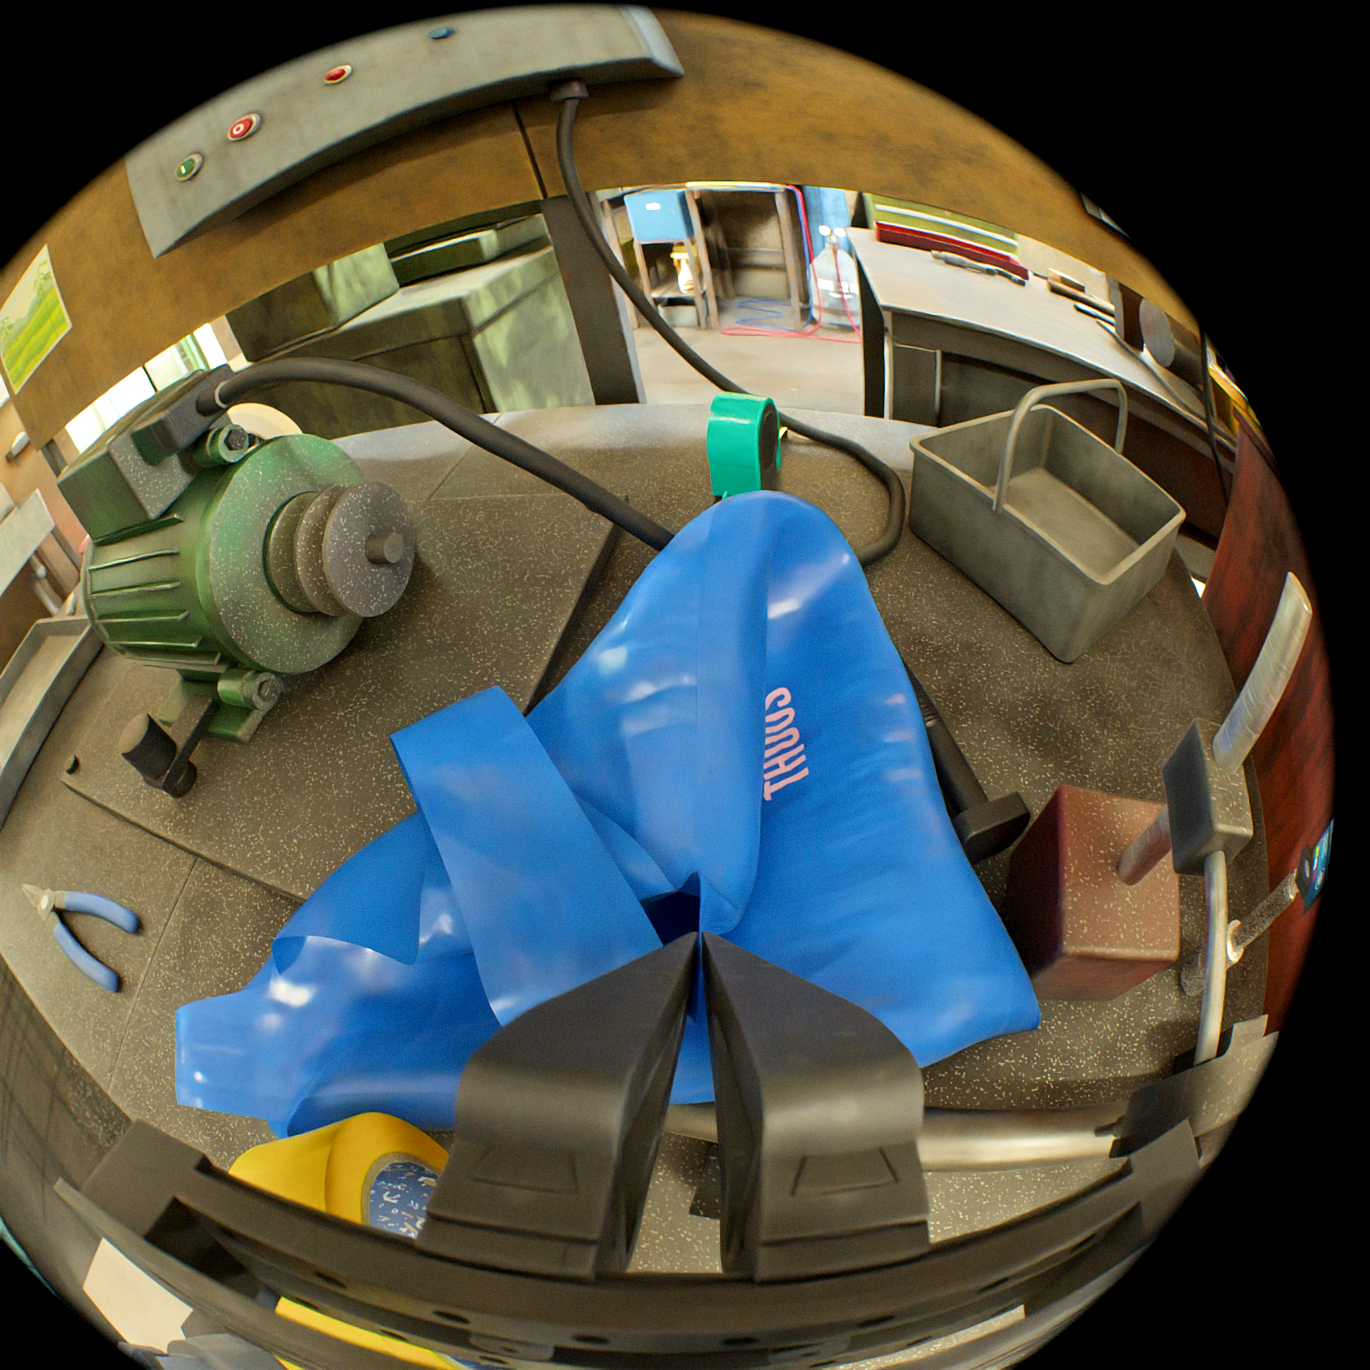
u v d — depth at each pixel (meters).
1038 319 0.336
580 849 0.178
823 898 0.178
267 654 0.268
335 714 0.309
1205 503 0.350
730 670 0.207
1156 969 0.122
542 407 0.741
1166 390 0.256
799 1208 0.050
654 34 0.120
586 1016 0.085
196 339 2.275
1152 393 0.251
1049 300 0.396
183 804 0.301
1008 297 0.379
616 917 0.156
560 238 0.355
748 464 0.328
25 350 0.452
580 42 0.123
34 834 0.347
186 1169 0.055
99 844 0.319
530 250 0.644
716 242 2.493
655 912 0.211
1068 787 0.159
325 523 0.249
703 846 0.183
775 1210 0.051
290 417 0.716
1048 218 0.160
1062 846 0.151
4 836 0.361
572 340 0.779
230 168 0.208
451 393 0.638
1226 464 0.233
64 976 0.266
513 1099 0.065
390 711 0.301
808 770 0.222
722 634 0.210
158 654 0.292
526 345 0.670
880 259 0.459
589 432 0.446
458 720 0.218
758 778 0.198
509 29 0.109
